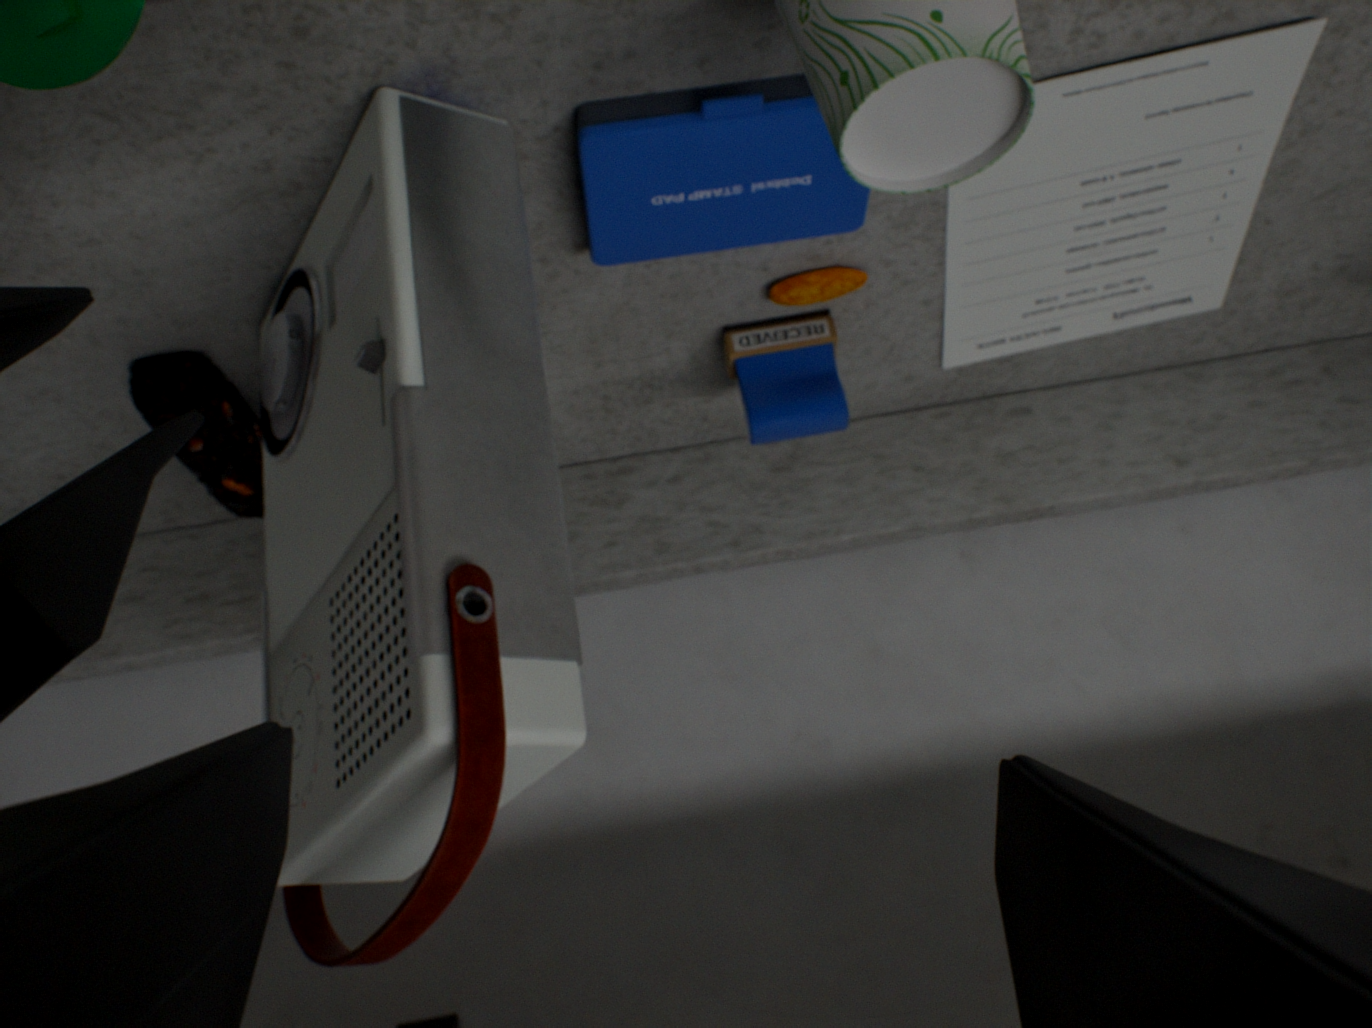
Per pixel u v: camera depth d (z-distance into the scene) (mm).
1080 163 576
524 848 674
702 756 691
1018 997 124
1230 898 89
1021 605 720
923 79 364
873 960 645
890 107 371
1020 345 697
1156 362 741
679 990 643
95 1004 90
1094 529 738
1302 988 78
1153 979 97
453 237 454
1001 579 727
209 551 719
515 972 649
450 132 476
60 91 456
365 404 447
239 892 116
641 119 492
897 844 668
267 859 124
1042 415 736
